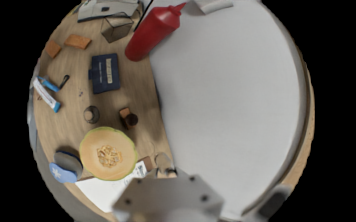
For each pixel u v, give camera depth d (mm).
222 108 178
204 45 154
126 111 229
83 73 145
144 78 282
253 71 103
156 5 171
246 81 121
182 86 243
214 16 97
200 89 205
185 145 308
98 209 109
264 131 110
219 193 234
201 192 54
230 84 148
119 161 164
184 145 312
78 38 85
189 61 200
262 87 98
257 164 123
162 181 82
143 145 284
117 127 227
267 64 73
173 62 237
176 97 273
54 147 71
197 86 209
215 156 222
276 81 69
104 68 176
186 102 250
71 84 123
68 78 109
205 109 212
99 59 160
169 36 209
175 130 325
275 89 76
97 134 135
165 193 59
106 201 150
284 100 63
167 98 305
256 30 53
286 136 62
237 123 158
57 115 93
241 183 159
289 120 56
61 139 99
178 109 282
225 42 119
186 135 289
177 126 310
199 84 203
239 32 84
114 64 194
